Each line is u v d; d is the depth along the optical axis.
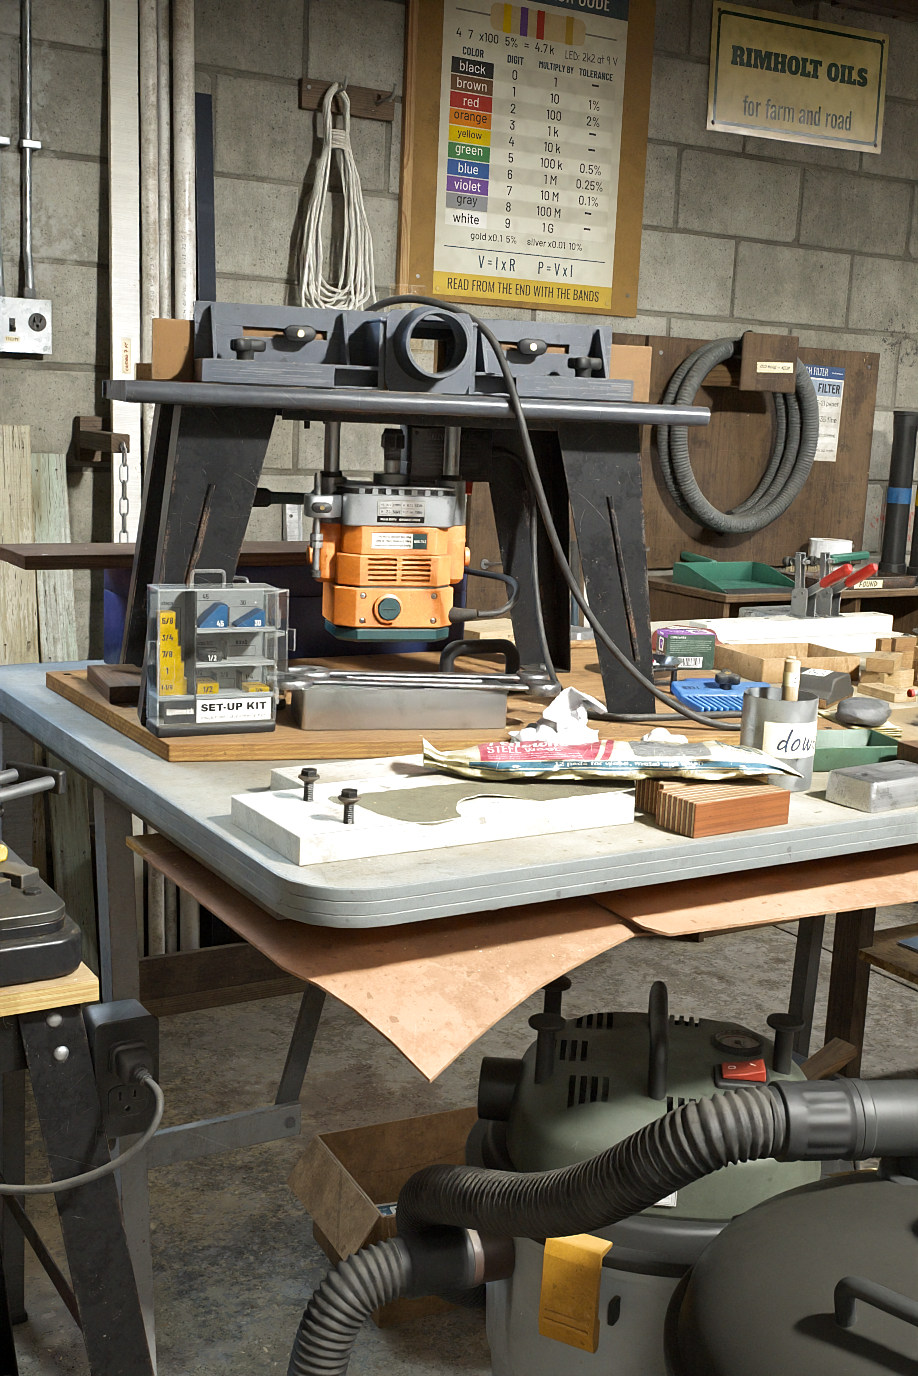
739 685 1.860
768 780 1.515
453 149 3.439
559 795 1.366
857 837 1.425
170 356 1.602
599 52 3.591
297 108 3.244
